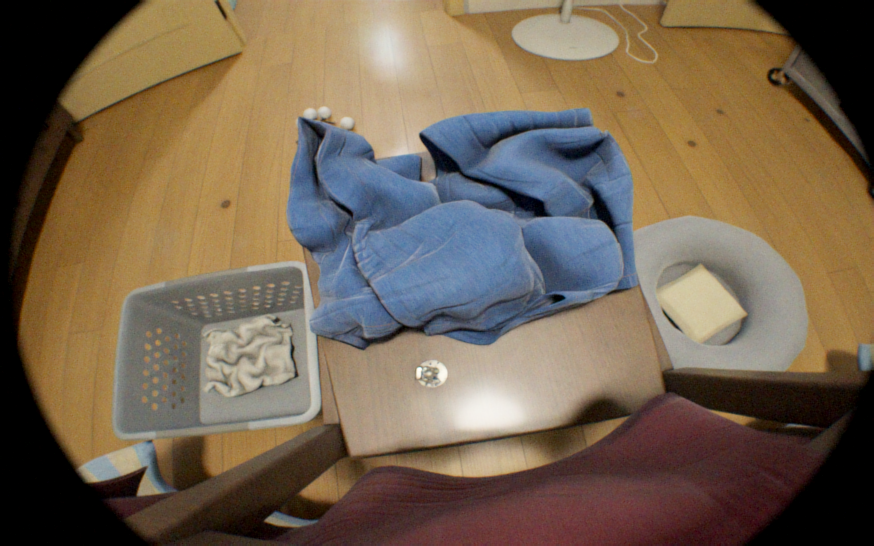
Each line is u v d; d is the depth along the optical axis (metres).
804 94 1.148
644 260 0.750
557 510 0.120
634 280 0.372
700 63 1.220
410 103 1.182
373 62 1.293
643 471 0.163
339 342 0.400
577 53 1.230
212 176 1.101
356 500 0.179
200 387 0.817
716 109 1.114
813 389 0.186
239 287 0.726
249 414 0.788
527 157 0.408
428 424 0.359
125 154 1.185
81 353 0.872
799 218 0.926
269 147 1.137
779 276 0.719
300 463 0.261
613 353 0.378
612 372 0.370
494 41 1.311
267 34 1.443
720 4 1.197
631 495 0.126
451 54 1.288
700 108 1.117
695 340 0.752
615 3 1.405
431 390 0.373
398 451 0.350
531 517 0.118
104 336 0.891
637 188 0.992
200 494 0.166
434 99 1.184
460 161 0.423
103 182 1.135
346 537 0.139
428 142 0.442
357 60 1.306
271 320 0.833
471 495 0.188
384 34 1.373
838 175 0.984
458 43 1.316
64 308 0.934
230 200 1.055
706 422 0.185
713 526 0.102
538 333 0.392
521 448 0.736
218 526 0.157
